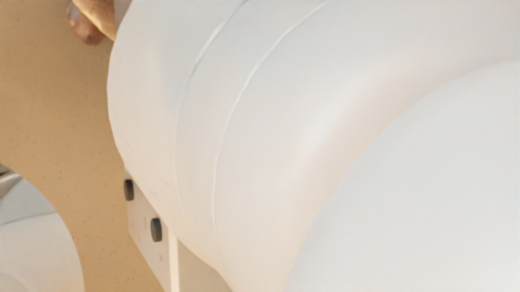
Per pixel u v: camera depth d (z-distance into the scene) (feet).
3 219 0.554
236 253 0.598
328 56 0.569
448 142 0.316
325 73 0.561
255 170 0.573
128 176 1.102
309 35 0.598
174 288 0.968
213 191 0.632
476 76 0.341
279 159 0.557
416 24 0.560
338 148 0.542
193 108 0.681
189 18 0.739
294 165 0.550
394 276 0.302
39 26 1.438
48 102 1.448
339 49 0.568
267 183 0.562
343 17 0.593
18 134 1.439
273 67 0.603
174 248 0.958
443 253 0.293
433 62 0.547
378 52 0.553
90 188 1.472
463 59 0.548
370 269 0.311
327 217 0.351
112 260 1.488
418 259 0.298
